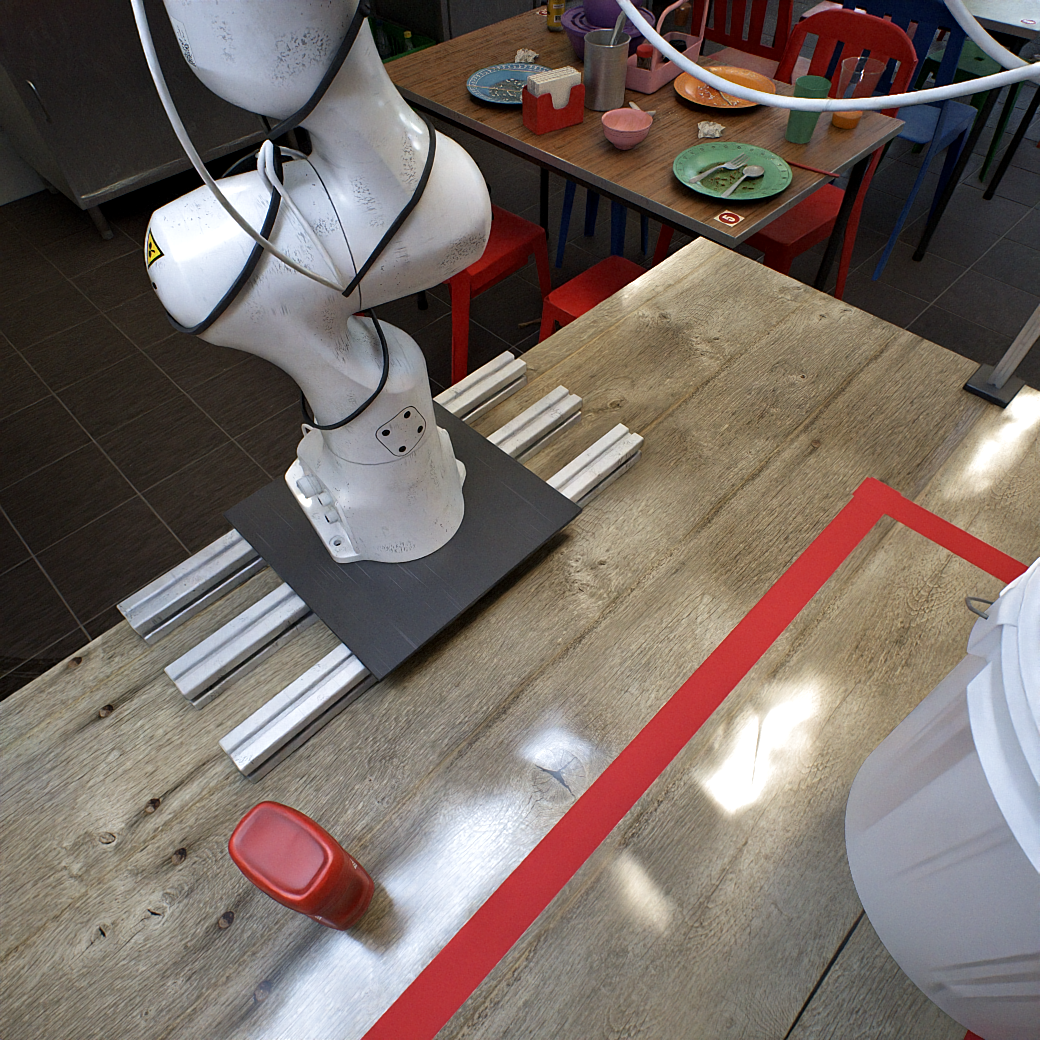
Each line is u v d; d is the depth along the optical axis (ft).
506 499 2.590
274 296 1.530
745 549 2.622
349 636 2.251
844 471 2.852
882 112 6.189
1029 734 1.171
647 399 3.128
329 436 2.045
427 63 6.156
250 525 2.533
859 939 1.850
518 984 1.800
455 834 2.024
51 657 5.386
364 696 2.286
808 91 4.838
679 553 2.615
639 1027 1.742
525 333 7.728
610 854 1.985
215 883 1.954
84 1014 1.774
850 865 1.950
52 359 7.568
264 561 2.583
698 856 1.979
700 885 1.934
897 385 3.161
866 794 1.901
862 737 2.181
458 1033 1.740
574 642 2.396
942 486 2.796
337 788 2.108
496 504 2.577
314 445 2.372
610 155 5.068
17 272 8.595
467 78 5.945
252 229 1.260
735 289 3.624
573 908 1.904
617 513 2.735
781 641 2.387
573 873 1.956
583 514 2.735
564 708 2.252
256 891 1.940
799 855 1.977
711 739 2.183
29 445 6.781
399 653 2.212
